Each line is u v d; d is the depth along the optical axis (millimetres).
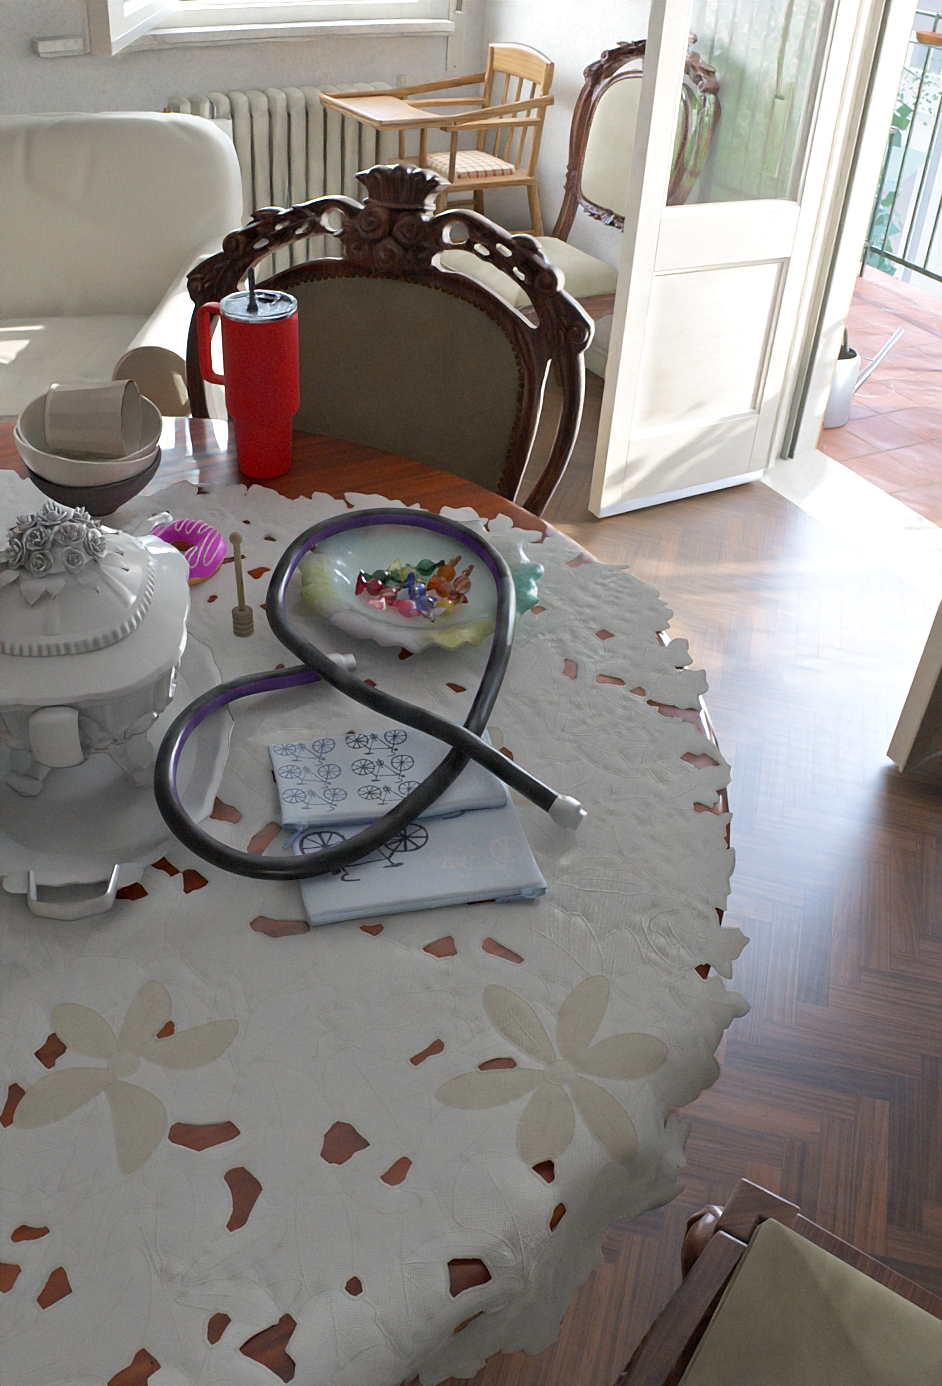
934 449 3383
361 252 1448
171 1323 610
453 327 1460
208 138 2578
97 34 2419
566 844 922
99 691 809
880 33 2548
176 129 2564
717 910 881
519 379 1470
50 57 3041
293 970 810
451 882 866
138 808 917
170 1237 650
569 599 1194
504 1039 775
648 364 2684
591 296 2914
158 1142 698
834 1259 959
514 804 954
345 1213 670
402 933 842
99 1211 658
